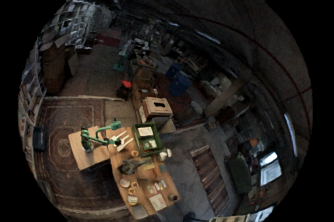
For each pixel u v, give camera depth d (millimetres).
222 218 544
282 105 1351
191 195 1542
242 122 6244
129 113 2191
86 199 554
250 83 3214
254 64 1812
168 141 2302
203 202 1474
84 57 2320
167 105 2078
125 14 7438
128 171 685
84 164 606
